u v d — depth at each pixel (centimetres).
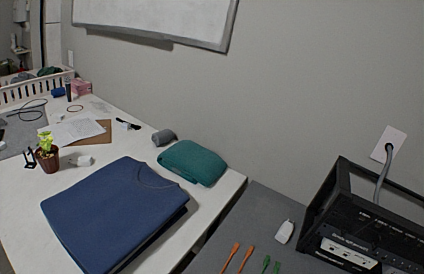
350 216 39.7
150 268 41.0
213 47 64.9
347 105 51.8
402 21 35.6
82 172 61.3
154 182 59.3
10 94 81.7
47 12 164.6
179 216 54.0
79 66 117.4
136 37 82.5
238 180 75.3
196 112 80.4
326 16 46.0
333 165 57.1
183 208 56.9
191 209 59.5
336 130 55.9
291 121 62.5
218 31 62.4
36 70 107.9
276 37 55.2
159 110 90.8
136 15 76.7
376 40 41.5
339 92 51.8
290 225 56.3
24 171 53.2
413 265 33.3
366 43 43.2
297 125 61.9
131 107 100.9
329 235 44.2
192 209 59.5
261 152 72.1
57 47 196.6
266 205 66.4
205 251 48.1
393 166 49.4
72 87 110.7
